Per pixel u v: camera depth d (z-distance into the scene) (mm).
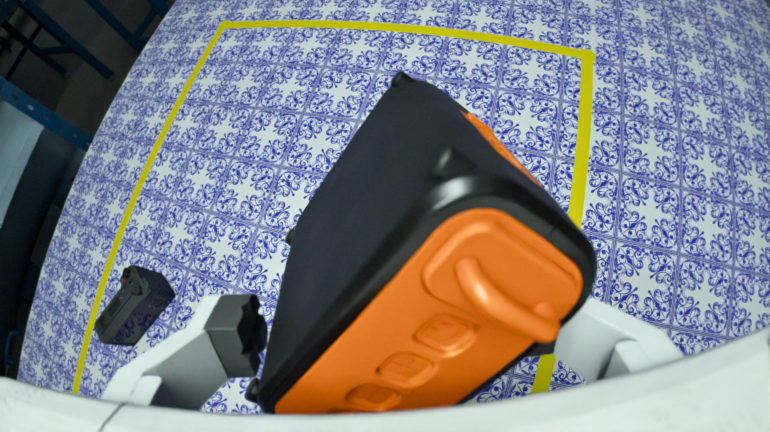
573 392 50
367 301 61
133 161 586
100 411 50
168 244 513
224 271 480
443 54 522
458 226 54
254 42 612
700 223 375
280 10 629
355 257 65
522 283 59
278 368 72
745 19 444
